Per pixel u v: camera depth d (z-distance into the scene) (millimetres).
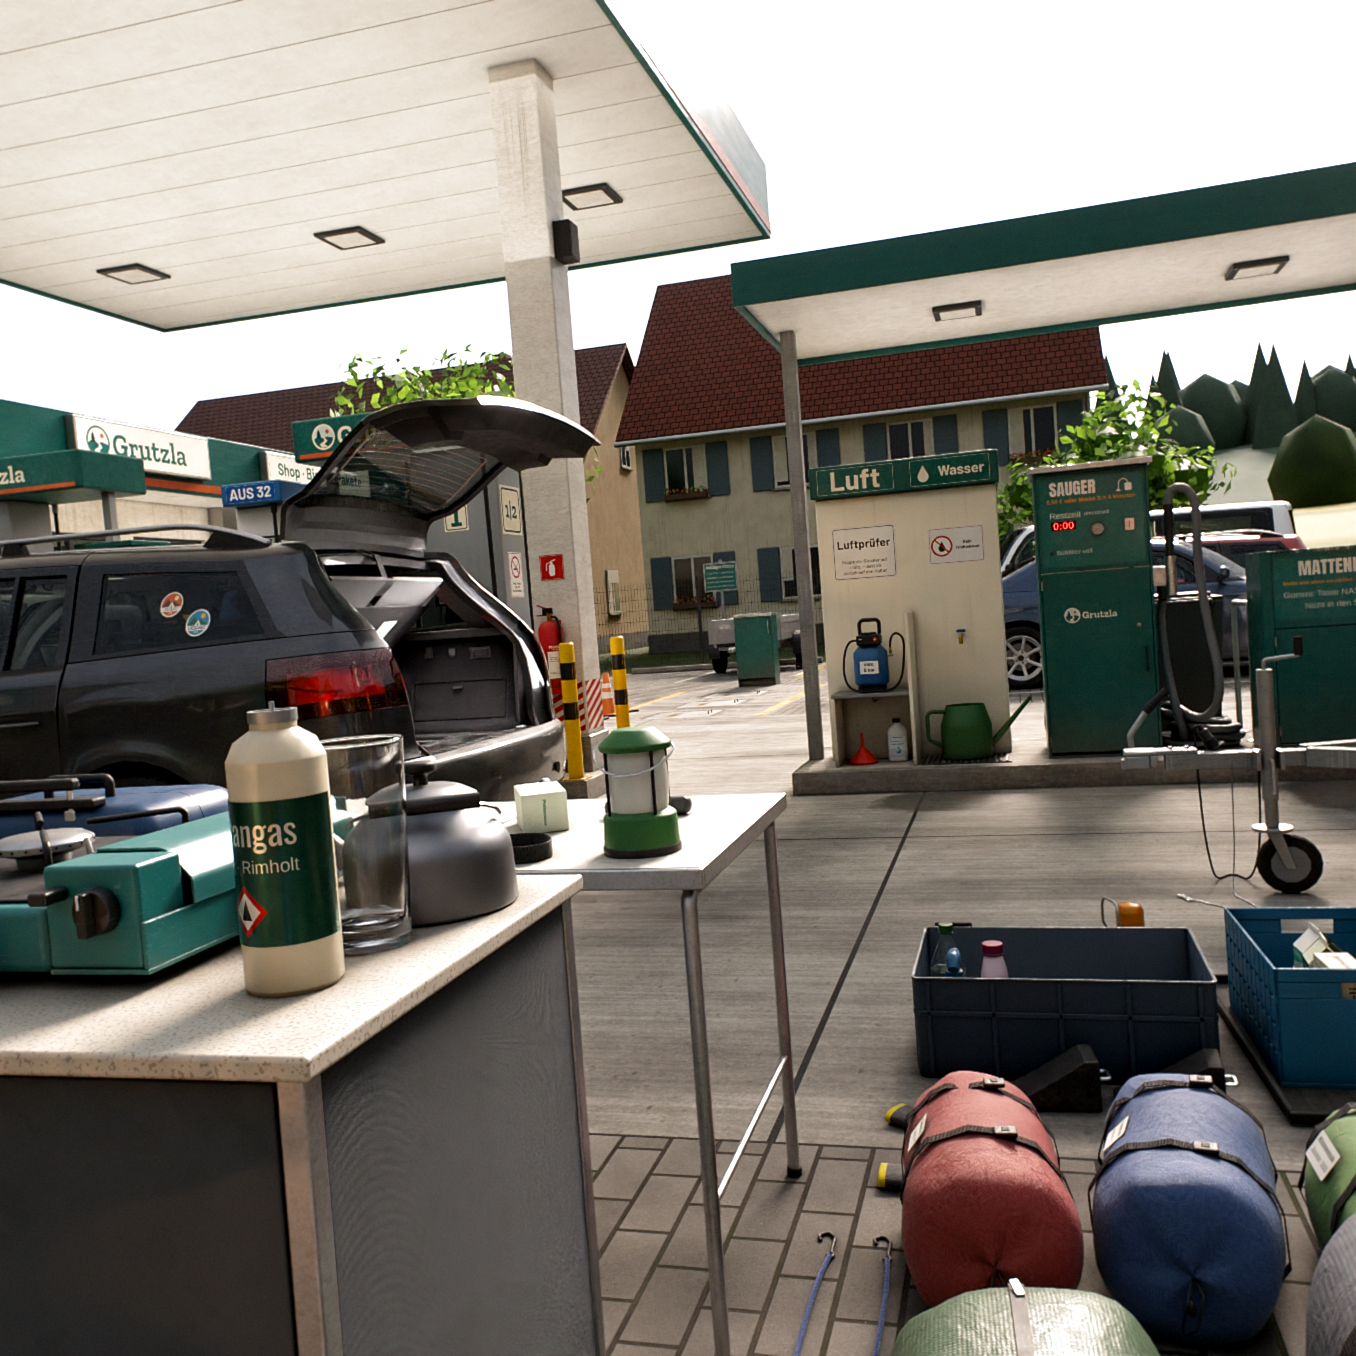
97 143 7898
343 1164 763
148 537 13993
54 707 4152
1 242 9633
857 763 6708
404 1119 837
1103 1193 1734
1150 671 6256
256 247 10141
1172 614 7175
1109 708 6321
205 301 11615
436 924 1000
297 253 10368
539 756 4888
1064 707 6381
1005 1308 1270
